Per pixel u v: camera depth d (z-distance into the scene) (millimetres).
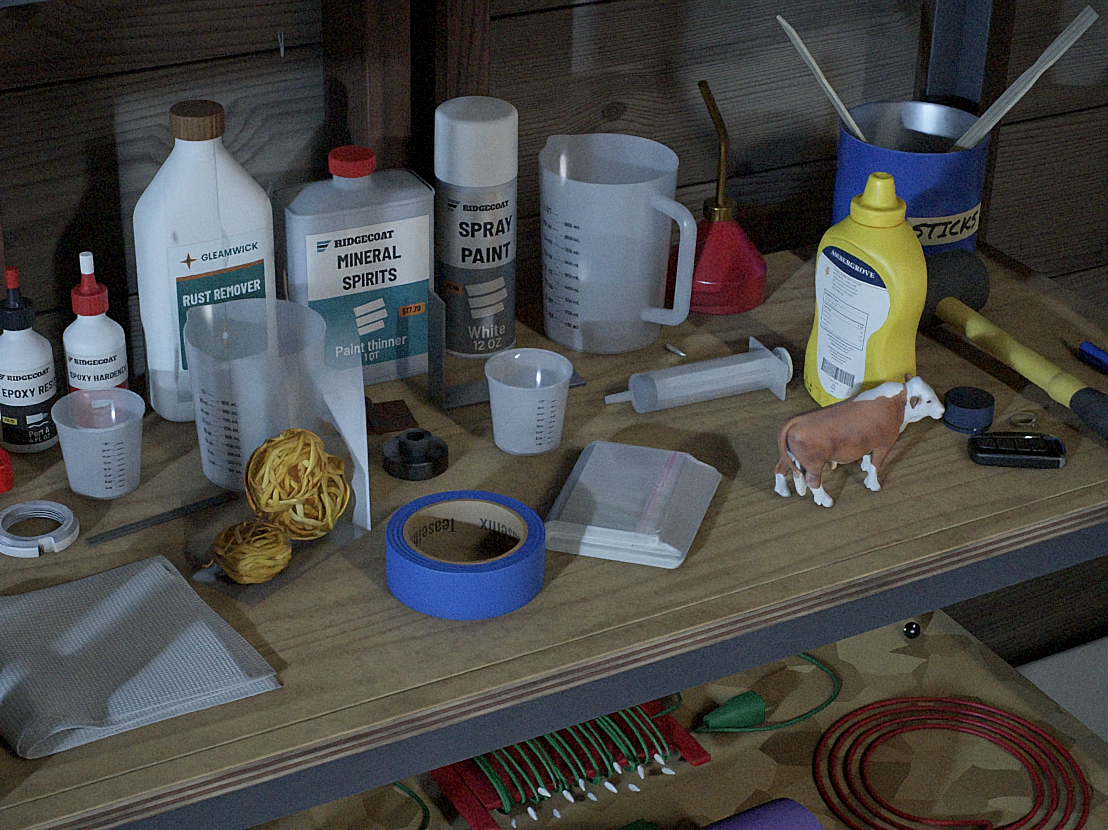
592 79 1810
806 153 1964
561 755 1815
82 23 1564
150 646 1300
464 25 1622
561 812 1798
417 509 1395
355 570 1394
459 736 1317
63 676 1268
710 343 1704
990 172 1967
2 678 1252
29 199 1605
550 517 1428
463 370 1653
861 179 1754
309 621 1340
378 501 1473
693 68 1858
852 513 1472
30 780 1192
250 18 1629
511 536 1402
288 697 1268
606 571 1399
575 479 1473
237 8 1620
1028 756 1880
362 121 1628
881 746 1889
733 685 1967
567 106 1810
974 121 1801
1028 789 1838
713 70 1869
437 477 1504
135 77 1604
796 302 1777
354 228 1559
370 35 1586
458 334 1662
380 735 1253
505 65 1761
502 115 1589
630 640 1329
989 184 1974
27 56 1554
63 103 1584
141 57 1599
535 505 1473
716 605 1366
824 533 1448
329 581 1381
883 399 1472
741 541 1436
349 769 1284
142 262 1515
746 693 1910
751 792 1828
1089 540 1542
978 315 1685
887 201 1520
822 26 1907
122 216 1650
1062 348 1710
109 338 1513
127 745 1222
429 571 1331
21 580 1374
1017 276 1834
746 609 1363
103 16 1570
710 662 1399
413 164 1731
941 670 1995
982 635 2410
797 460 1453
